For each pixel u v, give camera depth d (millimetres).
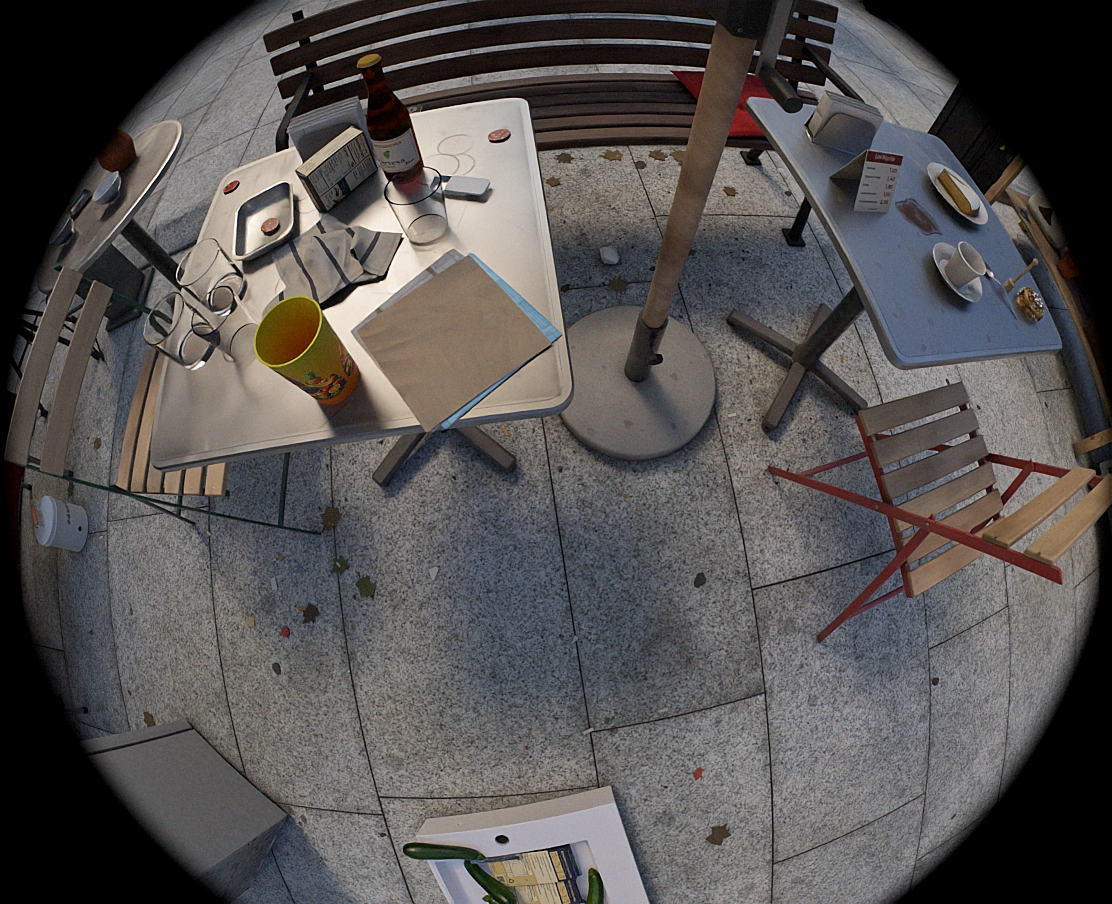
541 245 583
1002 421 1295
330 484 1258
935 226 619
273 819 926
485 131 648
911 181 648
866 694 1093
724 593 1180
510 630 1166
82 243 662
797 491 1244
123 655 1106
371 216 605
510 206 602
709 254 1433
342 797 1036
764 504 1236
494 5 829
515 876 894
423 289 564
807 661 1128
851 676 1110
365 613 1173
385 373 537
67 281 537
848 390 1259
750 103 683
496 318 551
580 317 1372
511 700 1121
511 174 619
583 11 872
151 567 1189
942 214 629
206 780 876
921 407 827
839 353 1349
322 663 1137
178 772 813
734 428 1288
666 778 1060
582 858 964
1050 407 1315
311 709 1103
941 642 1120
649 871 980
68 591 1151
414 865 983
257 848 842
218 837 702
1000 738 998
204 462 523
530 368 540
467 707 1115
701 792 1045
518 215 597
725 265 1423
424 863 987
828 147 656
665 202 1490
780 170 1554
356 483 1259
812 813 1004
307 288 568
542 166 1537
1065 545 381
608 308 1321
